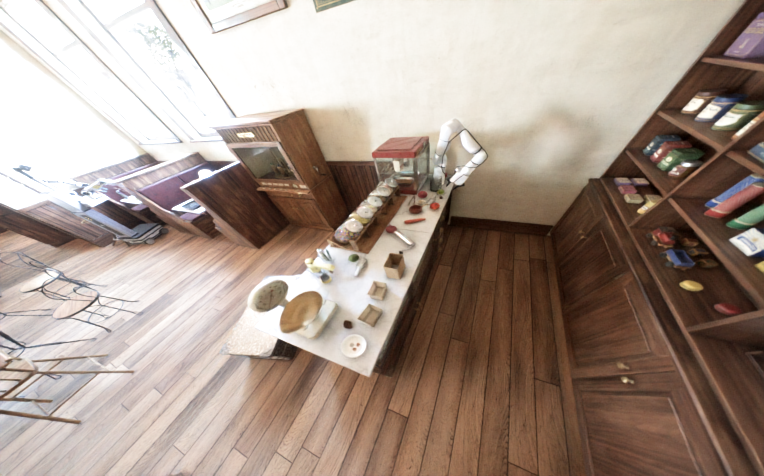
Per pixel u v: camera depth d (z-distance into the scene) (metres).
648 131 1.338
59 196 2.643
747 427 0.603
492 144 1.747
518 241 2.343
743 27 0.948
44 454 1.478
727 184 0.914
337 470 1.213
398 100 1.707
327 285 1.248
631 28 1.067
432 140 1.887
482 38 1.268
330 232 2.990
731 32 0.967
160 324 2.193
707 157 1.157
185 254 3.101
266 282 0.903
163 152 3.633
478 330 1.685
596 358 1.149
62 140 3.049
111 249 3.532
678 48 1.070
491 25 1.213
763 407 0.627
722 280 0.922
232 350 1.535
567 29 1.136
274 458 1.290
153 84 2.540
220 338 1.968
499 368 1.472
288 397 1.525
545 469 1.106
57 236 3.866
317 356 1.715
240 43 1.748
